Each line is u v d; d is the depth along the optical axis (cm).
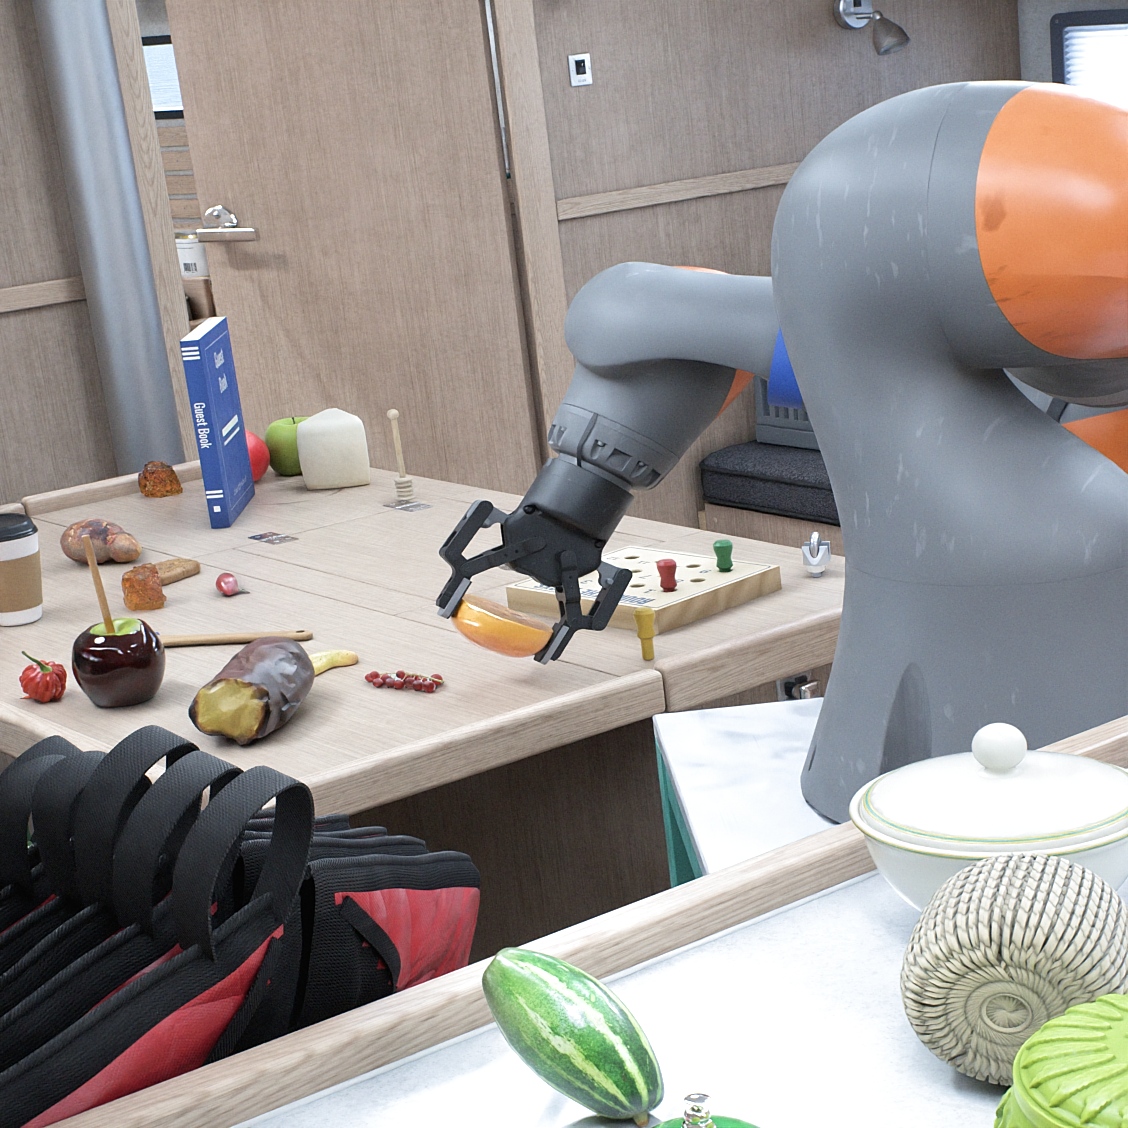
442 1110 81.6
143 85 313.6
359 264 373.9
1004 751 89.1
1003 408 130.0
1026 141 118.6
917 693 129.0
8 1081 79.3
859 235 122.4
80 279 314.0
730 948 92.8
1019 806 87.6
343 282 376.7
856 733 131.9
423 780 168.6
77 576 234.0
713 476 382.5
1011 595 125.6
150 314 309.8
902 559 127.6
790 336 129.2
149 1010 82.7
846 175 123.0
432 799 221.7
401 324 373.7
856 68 392.4
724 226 381.6
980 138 119.6
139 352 309.8
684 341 174.6
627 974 91.2
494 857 216.1
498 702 181.8
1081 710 126.7
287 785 83.4
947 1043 78.5
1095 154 117.4
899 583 128.3
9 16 301.9
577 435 181.2
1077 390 143.1
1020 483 126.0
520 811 210.4
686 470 386.9
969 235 119.3
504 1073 84.0
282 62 368.2
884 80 396.8
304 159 372.4
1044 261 118.3
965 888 79.9
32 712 190.2
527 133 352.9
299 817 85.8
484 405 370.8
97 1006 81.9
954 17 403.8
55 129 308.7
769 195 386.2
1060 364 127.7
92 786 89.0
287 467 272.0
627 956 91.3
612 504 182.5
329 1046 83.5
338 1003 91.5
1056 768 90.7
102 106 299.8
